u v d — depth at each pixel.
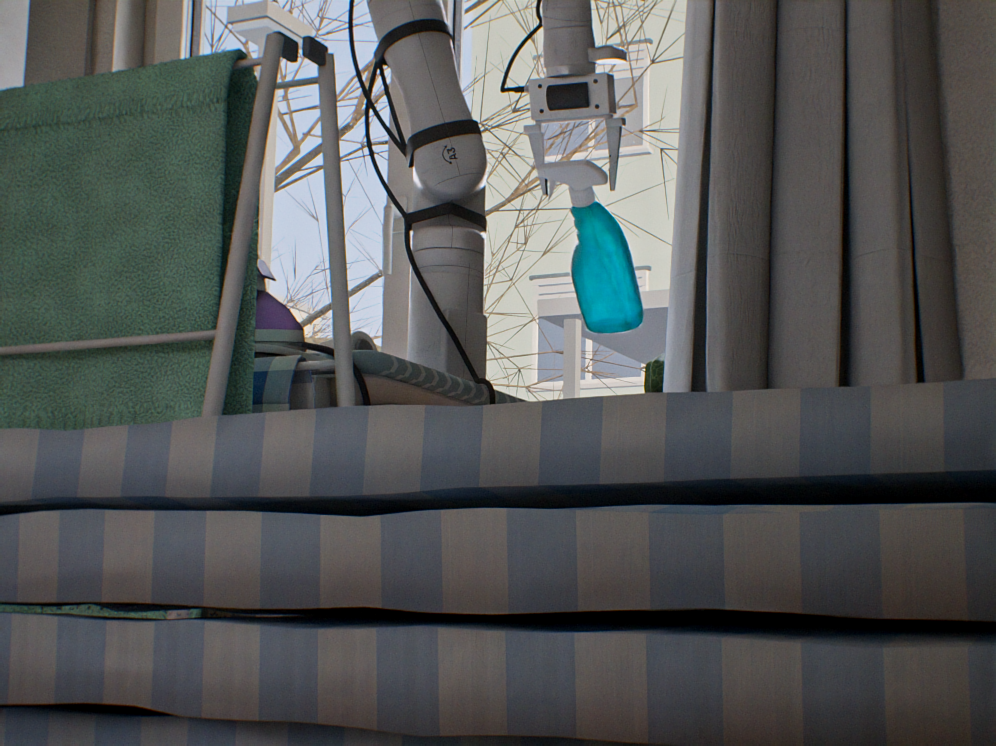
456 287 2.023
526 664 0.546
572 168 2.309
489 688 0.551
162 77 1.354
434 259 2.029
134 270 1.323
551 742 0.603
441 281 2.022
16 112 1.408
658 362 2.809
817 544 0.510
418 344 2.021
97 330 1.335
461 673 0.556
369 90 2.099
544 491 0.641
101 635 0.635
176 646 0.614
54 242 1.369
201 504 0.704
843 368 2.652
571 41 2.286
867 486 0.600
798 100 2.642
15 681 0.653
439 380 1.846
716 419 0.601
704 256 2.753
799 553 0.513
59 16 3.520
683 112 2.772
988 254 2.608
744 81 2.631
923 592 0.495
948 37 2.691
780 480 0.594
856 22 2.612
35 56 3.531
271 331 1.689
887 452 0.572
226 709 0.600
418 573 0.571
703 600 0.527
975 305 2.604
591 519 0.544
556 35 2.291
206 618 0.651
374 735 0.635
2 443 0.743
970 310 2.606
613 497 0.646
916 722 0.490
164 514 0.623
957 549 0.491
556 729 0.540
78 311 1.352
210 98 1.323
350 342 1.371
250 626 0.599
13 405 1.350
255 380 1.390
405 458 0.650
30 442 0.737
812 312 2.572
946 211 2.607
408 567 0.573
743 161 2.608
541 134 2.344
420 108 2.047
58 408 1.344
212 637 0.606
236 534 0.606
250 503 0.699
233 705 0.599
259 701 0.594
